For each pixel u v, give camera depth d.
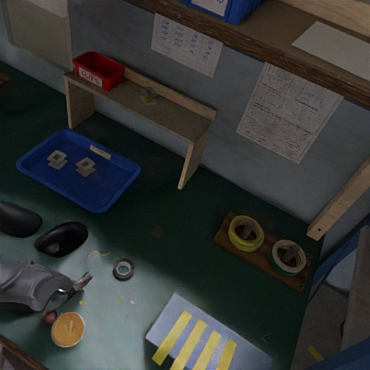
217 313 0.819
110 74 1.024
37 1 0.700
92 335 0.732
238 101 0.932
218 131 1.032
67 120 1.168
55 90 1.264
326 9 0.664
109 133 1.166
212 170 1.150
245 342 0.727
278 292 0.890
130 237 0.911
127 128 1.202
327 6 0.660
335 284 1.205
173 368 0.662
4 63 1.312
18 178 0.966
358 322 0.715
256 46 0.540
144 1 0.586
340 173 0.917
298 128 0.892
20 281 0.550
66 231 0.804
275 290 0.892
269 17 0.622
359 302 0.748
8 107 1.153
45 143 1.036
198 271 0.884
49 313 0.708
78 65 0.948
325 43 0.589
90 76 0.961
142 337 0.749
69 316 0.732
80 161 1.014
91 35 1.040
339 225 1.030
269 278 0.912
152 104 0.973
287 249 0.968
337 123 0.834
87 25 1.024
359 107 0.784
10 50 1.276
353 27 0.661
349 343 0.680
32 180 0.971
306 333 1.067
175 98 0.990
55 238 0.784
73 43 1.097
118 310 0.778
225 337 0.726
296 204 1.062
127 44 0.995
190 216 0.998
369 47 0.619
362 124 0.805
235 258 0.933
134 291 0.815
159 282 0.842
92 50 1.076
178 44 0.911
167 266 0.876
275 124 0.919
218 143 1.062
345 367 0.654
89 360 0.700
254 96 0.897
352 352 0.643
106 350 0.718
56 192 0.960
